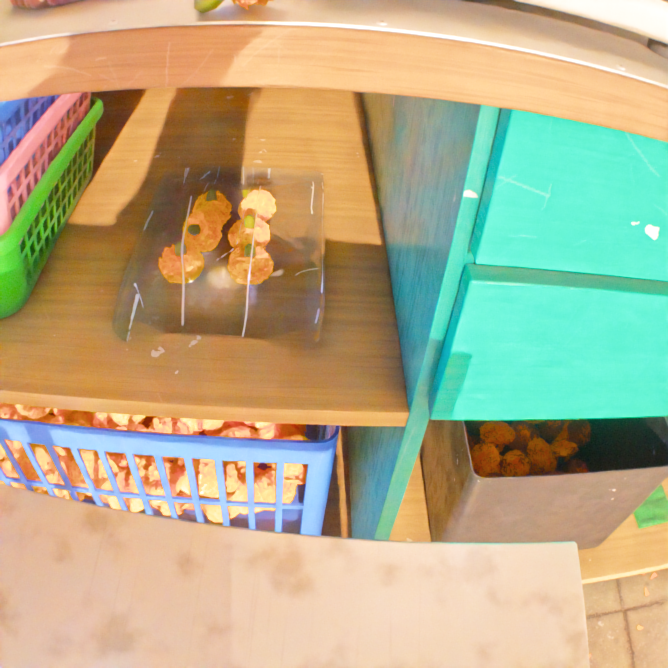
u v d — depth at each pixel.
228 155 0.769
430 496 0.862
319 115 0.876
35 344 0.508
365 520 0.709
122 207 0.670
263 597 0.216
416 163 0.489
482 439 0.889
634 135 0.296
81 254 0.604
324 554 0.232
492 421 0.905
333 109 0.897
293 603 0.215
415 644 0.205
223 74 0.266
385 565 0.230
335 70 0.266
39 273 0.569
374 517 0.640
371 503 0.668
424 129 0.457
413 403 0.479
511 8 0.334
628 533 0.849
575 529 0.765
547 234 0.345
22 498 0.234
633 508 0.735
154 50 0.254
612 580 0.896
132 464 0.658
